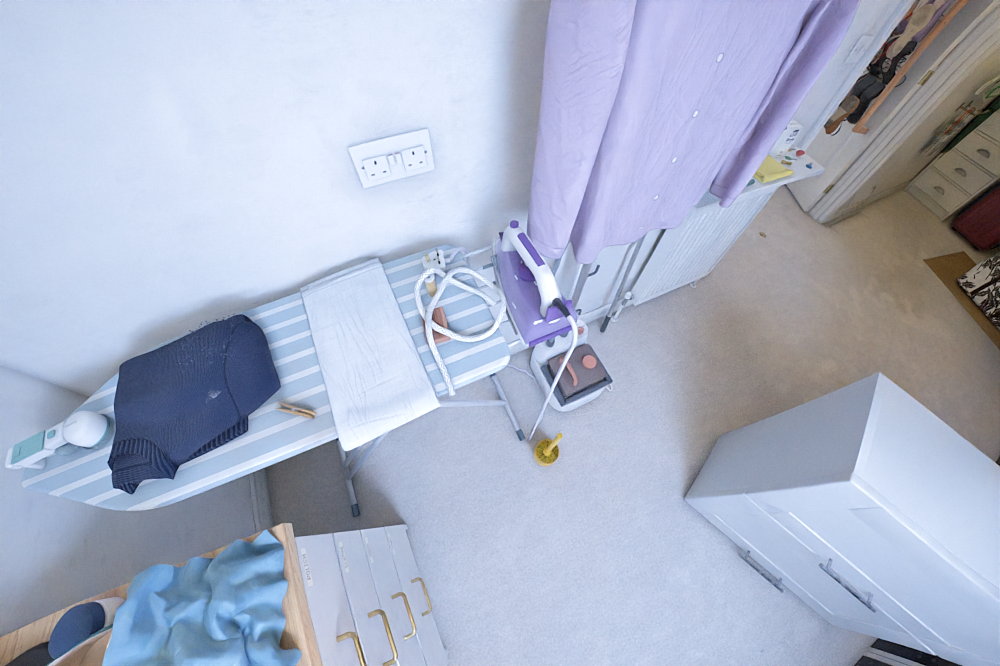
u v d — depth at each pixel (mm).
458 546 1182
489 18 466
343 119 497
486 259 950
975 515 578
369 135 537
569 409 1406
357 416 534
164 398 473
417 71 488
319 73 431
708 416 1466
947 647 669
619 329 1681
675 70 411
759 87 500
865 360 1644
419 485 1282
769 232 2117
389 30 427
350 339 608
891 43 1406
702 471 1317
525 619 1073
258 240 593
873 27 783
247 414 519
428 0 416
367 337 611
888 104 1569
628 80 394
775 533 952
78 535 528
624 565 1166
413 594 905
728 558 1178
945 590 584
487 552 1176
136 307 566
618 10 313
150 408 468
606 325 1608
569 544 1198
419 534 1195
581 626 1066
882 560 682
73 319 511
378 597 690
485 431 1401
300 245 645
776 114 560
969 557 537
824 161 2046
